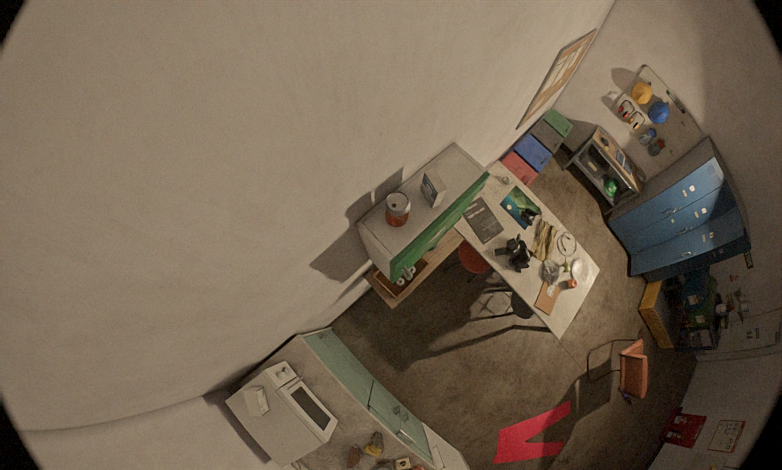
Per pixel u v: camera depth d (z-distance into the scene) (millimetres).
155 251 227
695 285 1205
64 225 90
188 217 247
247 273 455
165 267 257
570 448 1482
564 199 2510
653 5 606
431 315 2118
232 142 232
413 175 749
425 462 969
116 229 158
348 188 524
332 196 499
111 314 192
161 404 507
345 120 352
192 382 614
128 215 166
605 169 2183
